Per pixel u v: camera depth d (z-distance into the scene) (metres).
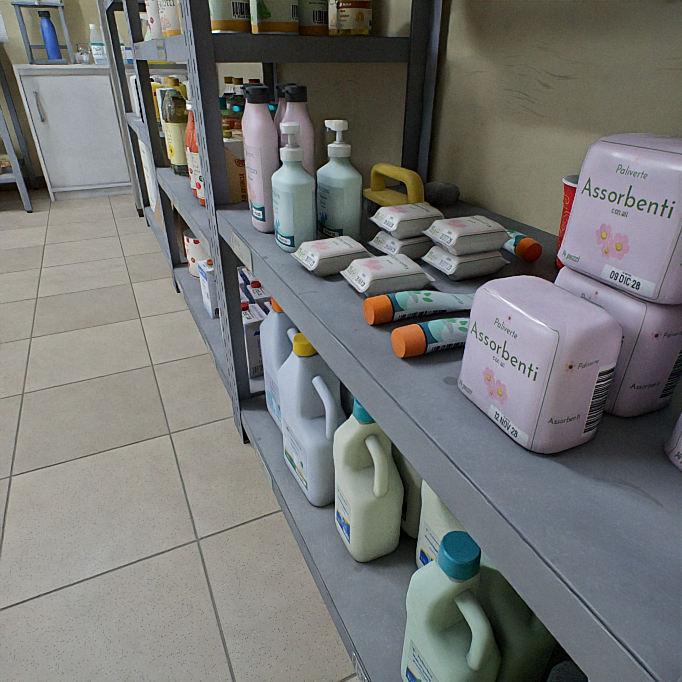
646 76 0.605
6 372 1.409
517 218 0.846
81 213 2.829
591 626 0.245
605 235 0.348
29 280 1.985
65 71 2.783
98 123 2.968
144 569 0.870
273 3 0.824
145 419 1.229
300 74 1.539
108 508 0.987
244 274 1.407
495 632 0.562
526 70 0.765
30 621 0.789
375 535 0.740
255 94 0.675
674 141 0.318
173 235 1.812
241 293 1.276
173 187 1.412
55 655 0.745
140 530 0.941
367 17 0.938
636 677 0.225
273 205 0.684
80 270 2.080
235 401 1.125
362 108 1.240
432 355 0.451
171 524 0.954
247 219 0.825
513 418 0.344
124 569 0.870
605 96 0.658
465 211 0.872
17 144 3.212
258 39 0.824
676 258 0.310
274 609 0.808
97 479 1.054
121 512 0.978
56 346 1.535
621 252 0.339
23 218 2.739
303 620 0.792
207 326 1.442
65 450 1.131
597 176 0.344
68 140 2.943
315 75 1.444
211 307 1.463
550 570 0.265
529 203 0.815
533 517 0.293
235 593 0.832
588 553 0.271
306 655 0.746
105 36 2.250
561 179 0.749
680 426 0.323
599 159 0.341
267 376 1.023
